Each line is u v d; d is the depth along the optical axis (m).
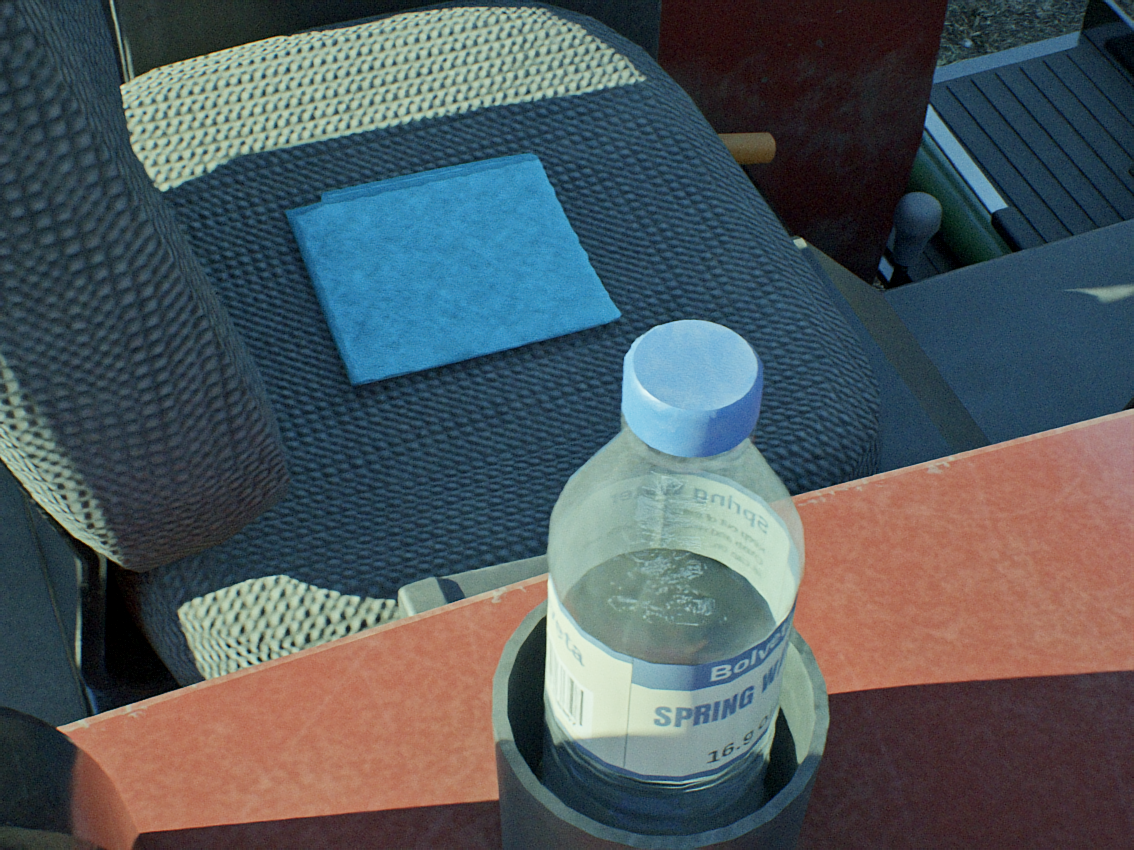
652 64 1.217
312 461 1.000
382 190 1.127
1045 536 0.691
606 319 1.067
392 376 1.040
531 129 1.175
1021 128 2.025
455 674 0.640
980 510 0.698
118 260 0.697
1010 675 0.645
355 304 1.072
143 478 0.784
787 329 1.059
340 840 0.596
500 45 1.202
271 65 1.174
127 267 0.701
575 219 1.132
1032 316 1.473
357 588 0.916
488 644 0.648
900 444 1.271
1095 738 0.630
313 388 1.039
